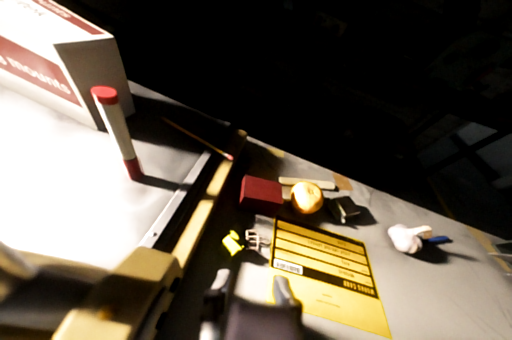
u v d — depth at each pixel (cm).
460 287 39.9
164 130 34.5
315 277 31.0
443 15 162.2
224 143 37.5
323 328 27.1
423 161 263.0
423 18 166.2
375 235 41.3
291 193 37.7
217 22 198.2
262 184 33.2
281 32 134.1
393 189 197.9
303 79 217.3
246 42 204.3
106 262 20.4
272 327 5.7
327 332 27.0
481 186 264.4
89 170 25.8
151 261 12.4
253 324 5.7
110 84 28.1
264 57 210.4
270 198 31.9
